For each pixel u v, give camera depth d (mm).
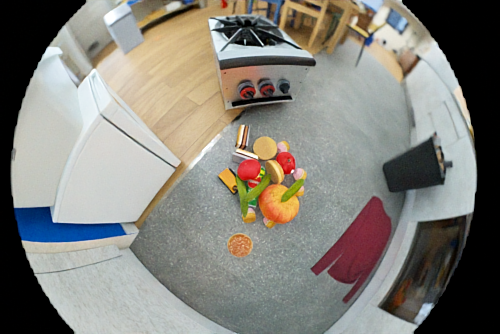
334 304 524
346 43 1205
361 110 843
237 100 663
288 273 594
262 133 759
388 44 1573
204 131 757
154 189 615
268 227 615
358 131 791
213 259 609
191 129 760
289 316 521
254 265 606
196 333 315
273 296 561
